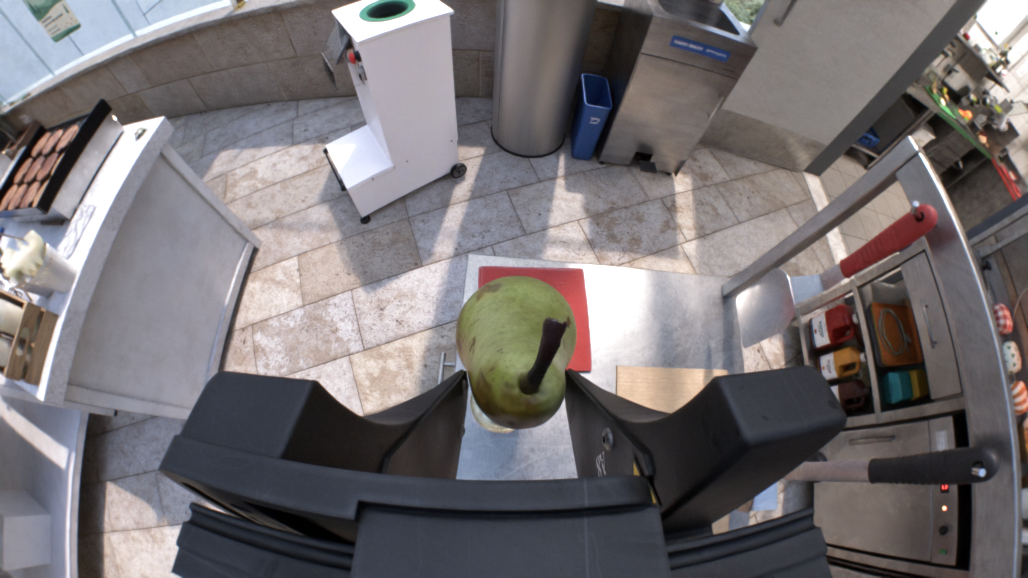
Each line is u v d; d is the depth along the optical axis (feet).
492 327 0.486
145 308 2.697
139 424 3.528
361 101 4.273
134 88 4.882
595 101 5.602
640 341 1.816
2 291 1.184
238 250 4.385
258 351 4.257
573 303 1.849
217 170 5.418
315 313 4.554
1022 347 1.746
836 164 7.035
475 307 0.588
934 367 2.217
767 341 4.910
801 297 1.162
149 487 3.196
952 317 0.590
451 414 0.381
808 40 3.764
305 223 5.086
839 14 3.166
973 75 4.452
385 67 3.250
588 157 5.870
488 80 6.049
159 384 2.869
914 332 3.231
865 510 2.687
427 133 4.478
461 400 0.441
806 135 5.556
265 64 5.268
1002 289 2.113
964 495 1.568
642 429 0.213
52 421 2.569
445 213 5.318
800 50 3.974
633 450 0.219
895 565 1.970
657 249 5.370
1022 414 1.587
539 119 5.088
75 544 2.035
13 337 1.270
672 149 5.298
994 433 0.390
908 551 1.884
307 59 5.339
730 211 5.851
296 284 4.689
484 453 1.549
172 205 2.987
